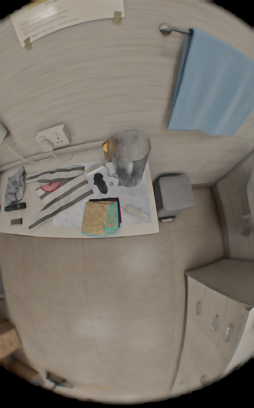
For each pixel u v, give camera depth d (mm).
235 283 425
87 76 269
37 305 866
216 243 1037
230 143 561
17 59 129
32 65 174
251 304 182
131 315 848
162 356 538
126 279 1003
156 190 988
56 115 389
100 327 794
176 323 751
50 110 360
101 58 217
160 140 588
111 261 1076
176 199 823
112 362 534
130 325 797
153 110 417
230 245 906
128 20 102
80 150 596
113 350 641
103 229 419
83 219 434
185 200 816
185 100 291
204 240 1068
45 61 180
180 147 639
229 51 90
